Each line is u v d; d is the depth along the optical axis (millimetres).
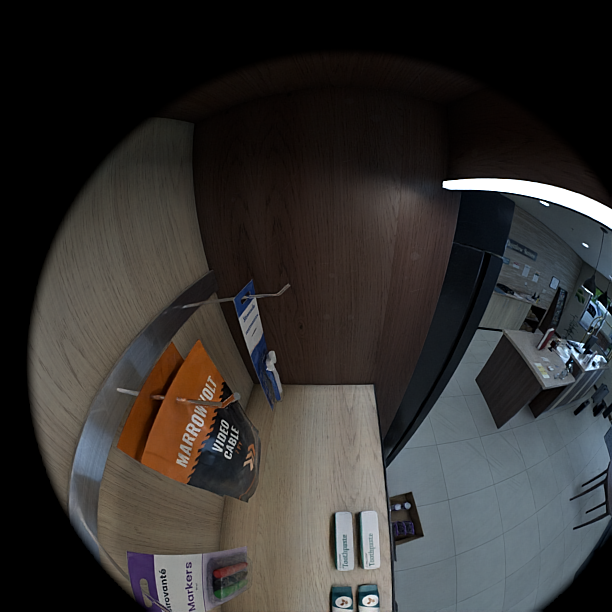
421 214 220
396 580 831
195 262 225
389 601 144
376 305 340
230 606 95
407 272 293
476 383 2336
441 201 199
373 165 168
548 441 1532
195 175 136
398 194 200
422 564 915
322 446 382
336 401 464
